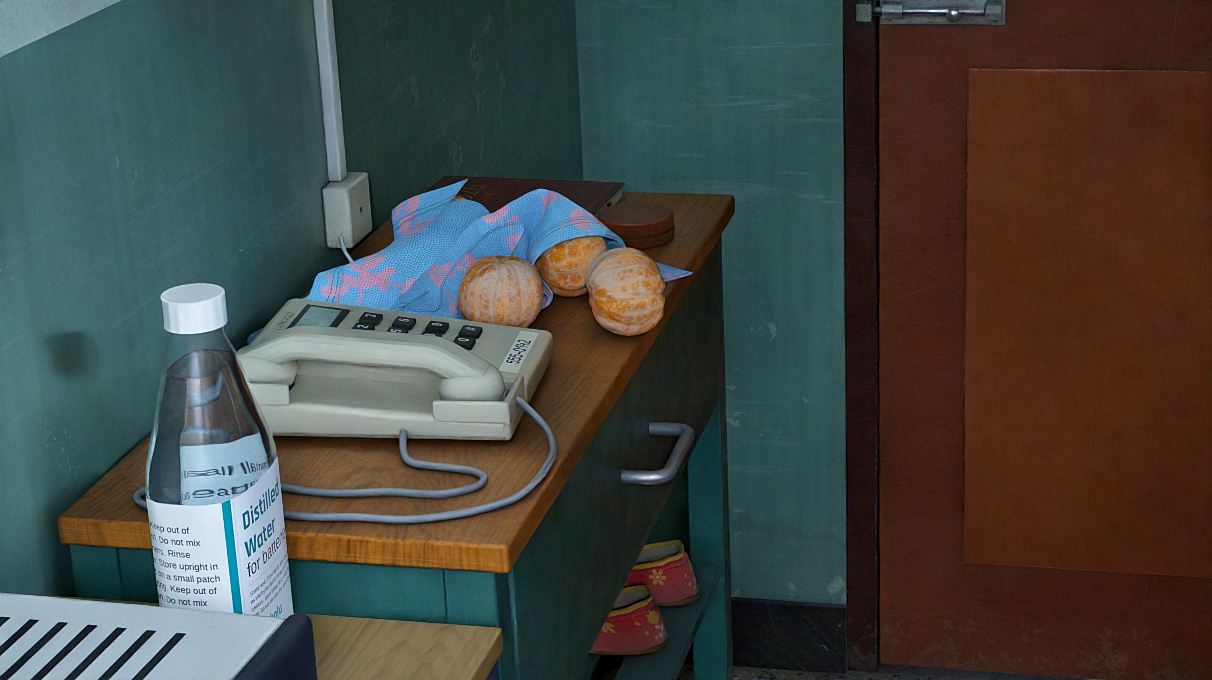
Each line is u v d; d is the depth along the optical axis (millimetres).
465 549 1409
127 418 1595
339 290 1815
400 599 1444
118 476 1534
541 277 1826
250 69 1786
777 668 3008
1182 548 2826
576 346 1739
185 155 1672
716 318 2105
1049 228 2725
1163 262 2706
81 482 1529
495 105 2452
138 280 1603
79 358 1519
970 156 2717
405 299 1757
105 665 1072
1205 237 2684
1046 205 2716
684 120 2787
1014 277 2756
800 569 2963
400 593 1443
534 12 2590
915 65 2698
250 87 1787
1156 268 2711
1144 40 2625
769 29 2723
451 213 1864
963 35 2673
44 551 1482
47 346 1474
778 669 3011
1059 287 2747
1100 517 2837
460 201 1884
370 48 2056
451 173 2308
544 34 2636
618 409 1727
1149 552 2838
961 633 2942
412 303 1763
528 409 1566
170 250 1653
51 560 1492
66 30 1482
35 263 1454
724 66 2752
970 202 2736
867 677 2979
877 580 2950
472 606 1431
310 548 1435
